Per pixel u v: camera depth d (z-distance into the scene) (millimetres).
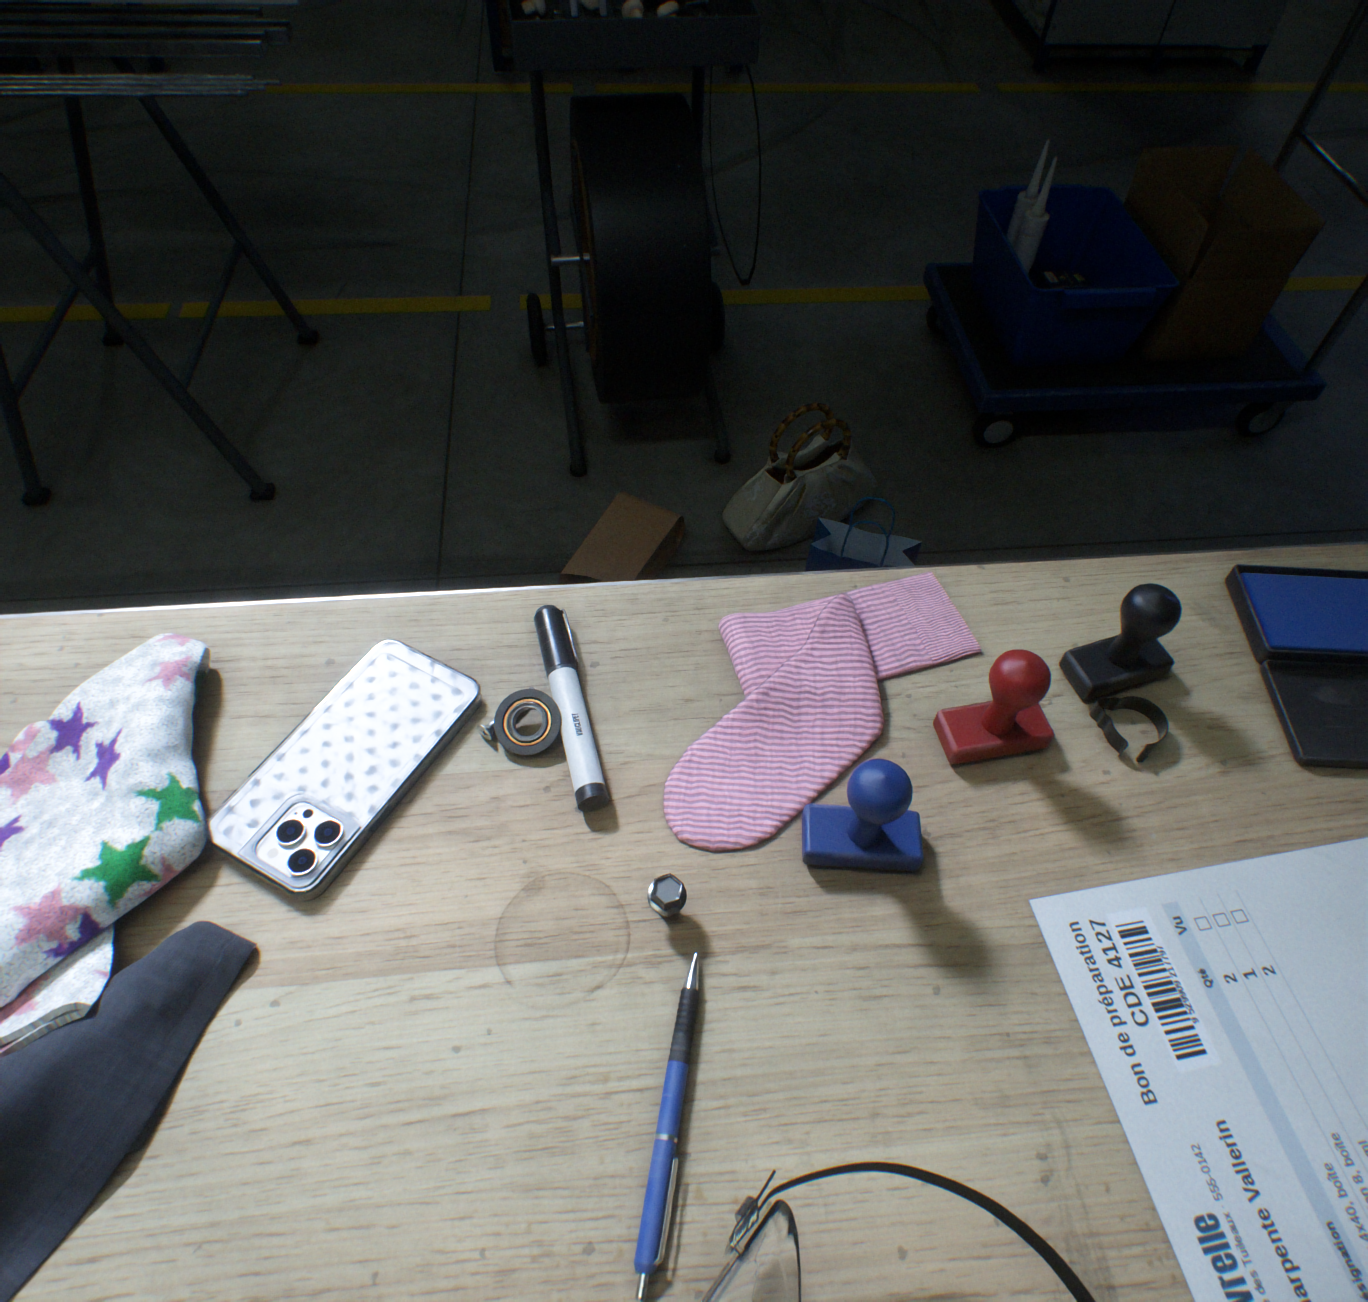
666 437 2050
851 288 2422
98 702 523
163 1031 433
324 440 1996
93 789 497
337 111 2866
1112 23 3157
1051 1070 452
